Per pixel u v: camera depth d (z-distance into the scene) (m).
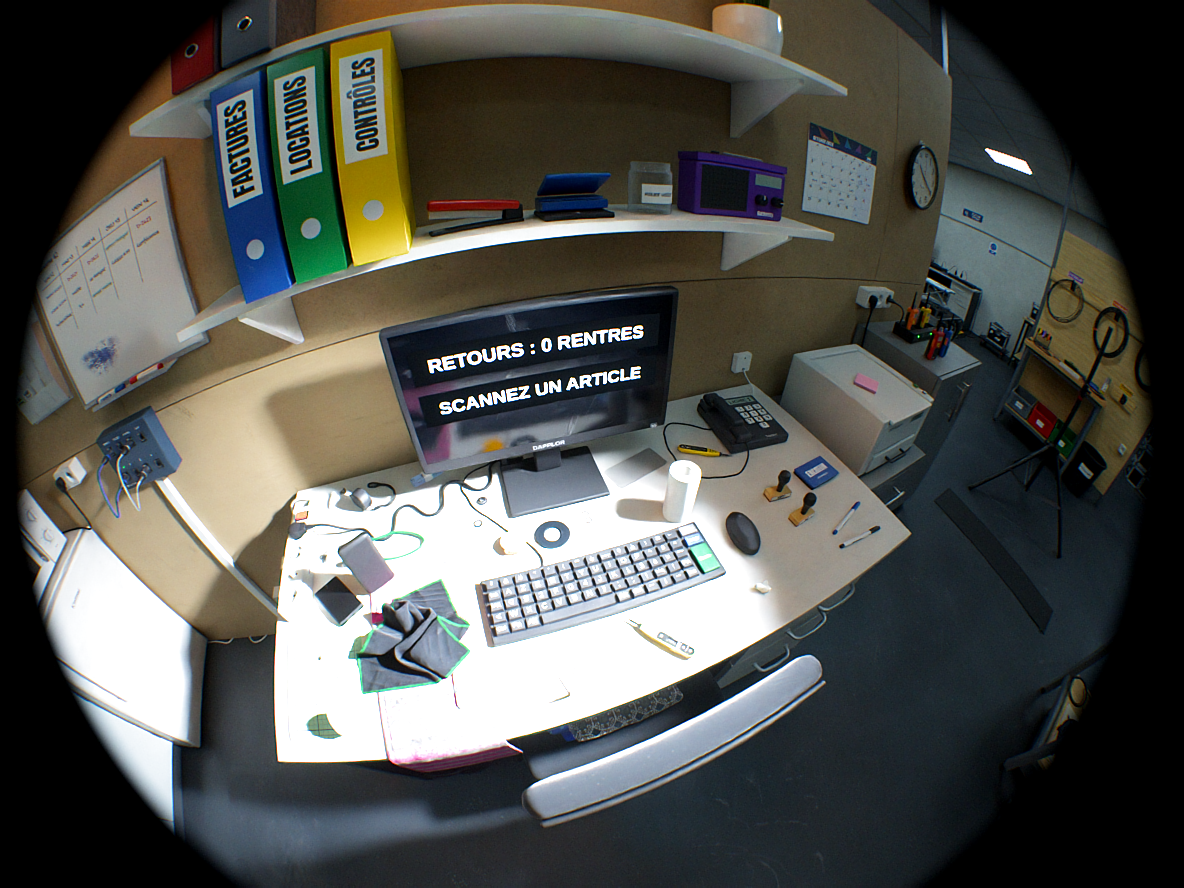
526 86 0.535
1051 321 1.599
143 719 0.462
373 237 0.407
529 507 0.830
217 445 0.709
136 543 0.697
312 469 0.870
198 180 0.372
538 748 0.643
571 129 0.620
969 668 0.915
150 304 0.440
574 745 0.649
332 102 0.273
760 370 1.224
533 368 0.712
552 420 0.797
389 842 0.655
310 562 0.687
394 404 0.862
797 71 0.420
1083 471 1.342
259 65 0.203
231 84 0.185
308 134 0.286
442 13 0.261
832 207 0.905
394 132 0.336
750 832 0.698
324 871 0.489
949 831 0.416
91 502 0.536
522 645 0.604
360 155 0.335
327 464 0.880
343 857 0.560
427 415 0.702
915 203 0.930
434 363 0.644
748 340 1.125
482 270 0.754
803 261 1.006
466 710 0.504
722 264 0.921
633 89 0.589
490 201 0.525
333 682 0.509
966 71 0.801
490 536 0.785
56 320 0.272
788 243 0.950
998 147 1.607
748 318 1.072
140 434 0.533
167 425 0.607
